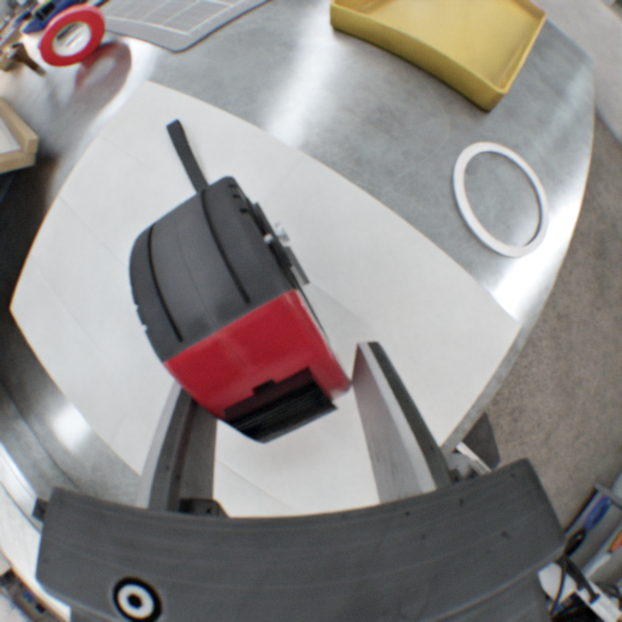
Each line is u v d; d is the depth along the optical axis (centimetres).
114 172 14.1
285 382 6.9
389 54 13.4
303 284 11.1
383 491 7.0
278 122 13.7
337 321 13.6
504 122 13.1
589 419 92.2
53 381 14.4
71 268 14.3
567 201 12.9
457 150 13.3
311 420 7.8
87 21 10.2
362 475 13.5
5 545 15.8
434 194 13.4
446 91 13.3
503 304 13.2
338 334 13.6
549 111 12.8
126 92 14.2
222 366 6.5
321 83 13.6
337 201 13.6
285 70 13.7
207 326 6.1
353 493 13.5
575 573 10.3
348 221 13.5
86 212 14.2
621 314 91.1
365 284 13.5
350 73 13.5
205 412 7.8
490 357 13.2
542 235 12.7
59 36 14.7
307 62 13.6
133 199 14.1
